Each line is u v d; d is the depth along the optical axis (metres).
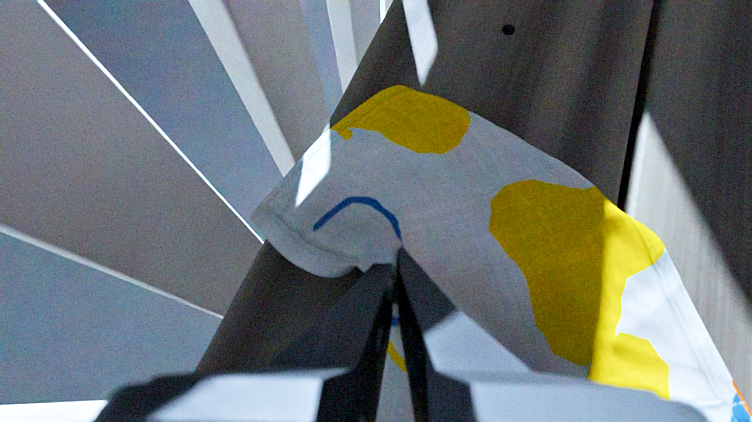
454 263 0.144
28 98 0.124
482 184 0.161
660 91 0.193
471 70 0.204
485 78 0.202
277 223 0.151
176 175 0.196
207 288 0.257
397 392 0.135
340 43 0.368
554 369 0.143
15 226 0.133
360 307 0.089
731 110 0.187
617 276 0.152
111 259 0.175
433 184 0.155
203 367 0.150
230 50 0.219
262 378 0.050
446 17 0.221
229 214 0.253
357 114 0.191
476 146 0.167
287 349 0.075
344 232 0.119
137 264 0.191
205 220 0.231
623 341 0.146
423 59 0.209
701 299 0.152
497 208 0.158
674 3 0.216
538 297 0.153
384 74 0.206
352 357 0.073
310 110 0.317
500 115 0.192
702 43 0.204
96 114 0.147
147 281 0.202
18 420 0.166
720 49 0.202
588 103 0.192
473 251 0.150
